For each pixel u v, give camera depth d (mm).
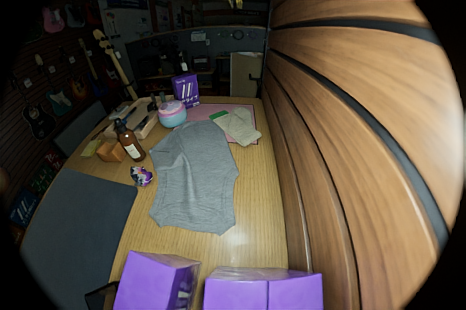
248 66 1325
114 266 156
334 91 126
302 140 193
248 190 297
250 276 105
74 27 766
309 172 166
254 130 417
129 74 2514
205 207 265
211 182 308
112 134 409
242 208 267
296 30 179
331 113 121
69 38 828
